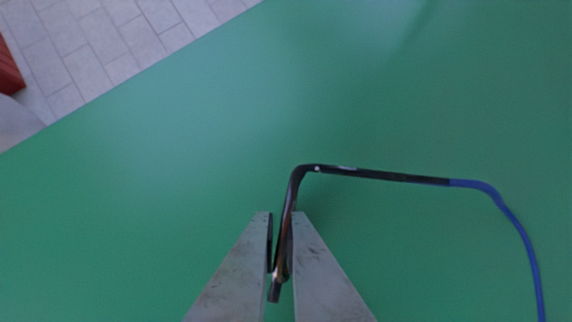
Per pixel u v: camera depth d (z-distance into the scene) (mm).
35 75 1073
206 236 199
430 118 214
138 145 213
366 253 196
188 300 191
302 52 227
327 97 219
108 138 215
